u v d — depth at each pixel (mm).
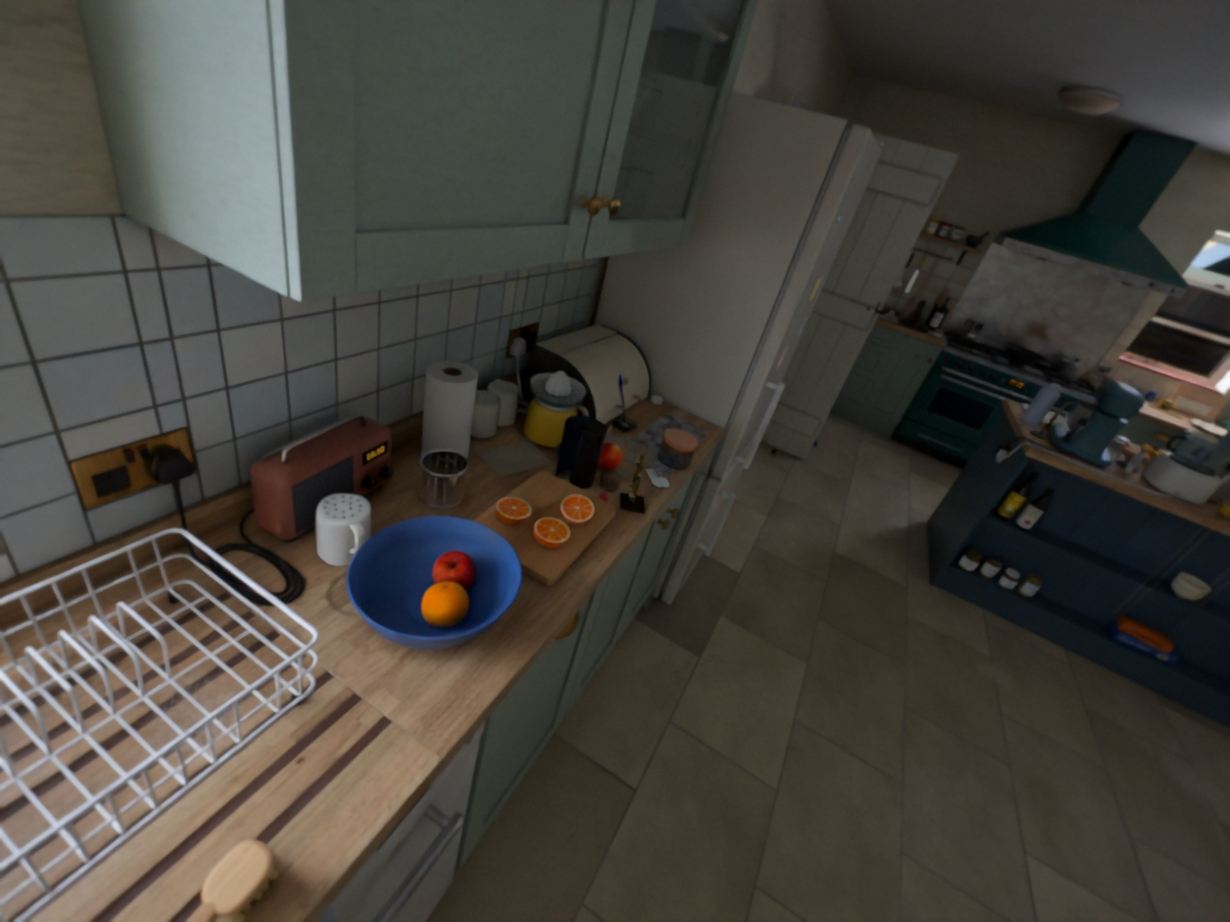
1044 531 2689
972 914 1575
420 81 601
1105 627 2706
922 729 2095
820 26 2900
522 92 744
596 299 1950
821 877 1560
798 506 3285
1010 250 4173
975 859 1714
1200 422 3753
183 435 854
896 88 4137
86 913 533
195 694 725
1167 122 3124
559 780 1610
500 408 1464
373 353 1125
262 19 464
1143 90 2702
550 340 1633
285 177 523
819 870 1575
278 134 509
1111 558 2603
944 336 4263
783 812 1692
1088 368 4216
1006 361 4215
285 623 844
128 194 654
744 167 1534
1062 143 3828
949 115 4052
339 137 540
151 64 550
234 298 832
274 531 952
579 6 770
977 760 2035
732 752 1821
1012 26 2367
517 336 1580
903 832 1731
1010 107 3849
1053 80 2955
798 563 2800
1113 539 2571
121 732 671
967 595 2867
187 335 800
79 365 698
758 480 3435
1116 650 2633
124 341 730
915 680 2304
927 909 1557
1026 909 1623
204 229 610
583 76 844
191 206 605
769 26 2273
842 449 4165
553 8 728
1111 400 2358
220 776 655
